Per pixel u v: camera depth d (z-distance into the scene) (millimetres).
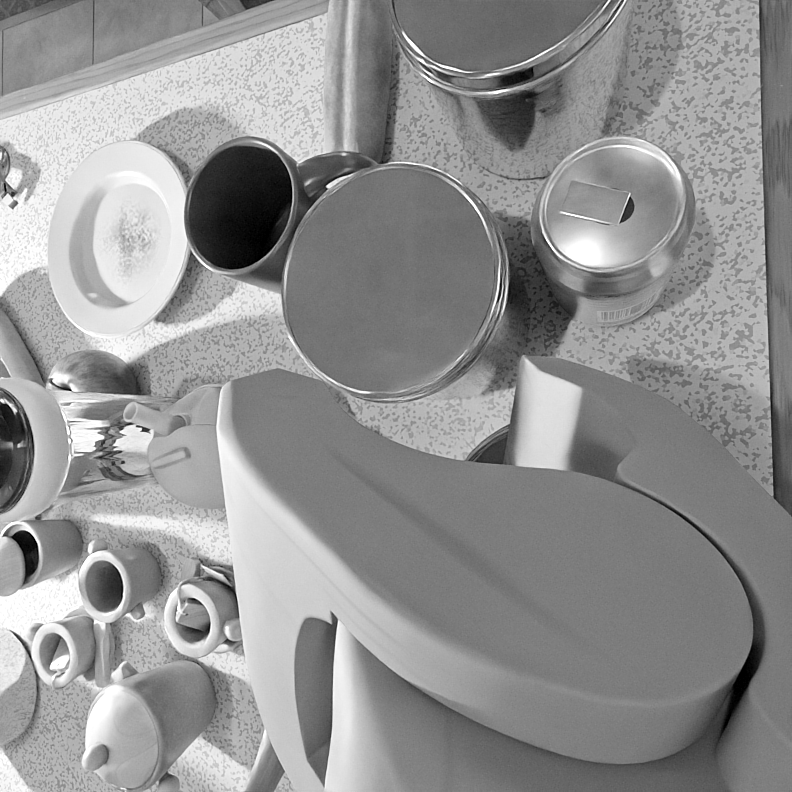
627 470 91
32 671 503
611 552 73
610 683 56
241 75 435
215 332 438
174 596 402
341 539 74
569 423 131
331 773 68
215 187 340
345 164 303
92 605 428
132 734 359
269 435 99
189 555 443
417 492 84
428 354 244
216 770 428
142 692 374
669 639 61
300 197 300
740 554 74
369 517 78
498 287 232
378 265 254
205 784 432
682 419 109
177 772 442
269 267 312
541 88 248
